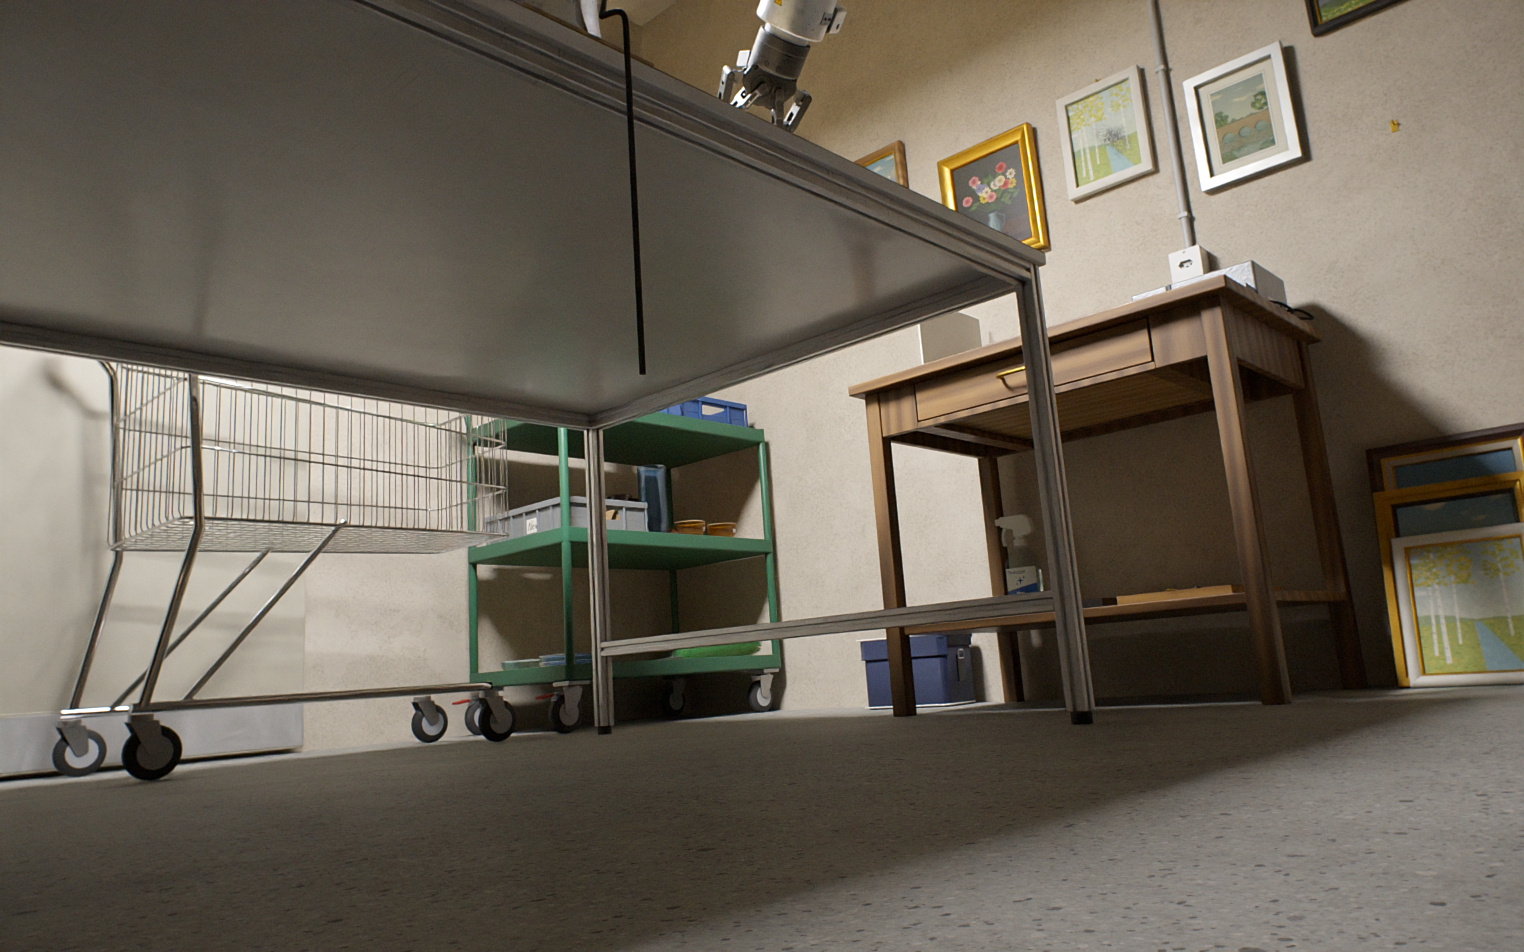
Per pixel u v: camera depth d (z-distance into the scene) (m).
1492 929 0.392
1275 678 1.859
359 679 2.937
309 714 2.822
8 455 2.376
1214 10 2.638
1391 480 2.239
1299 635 2.365
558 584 3.477
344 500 3.002
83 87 1.150
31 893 0.719
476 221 1.540
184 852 0.880
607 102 1.188
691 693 3.696
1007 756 1.228
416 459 3.188
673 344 2.163
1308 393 2.317
